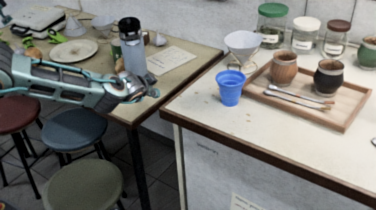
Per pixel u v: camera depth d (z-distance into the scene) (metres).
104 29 1.596
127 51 1.212
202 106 0.963
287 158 0.792
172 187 1.905
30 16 1.707
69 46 1.609
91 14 1.926
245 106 0.953
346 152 0.799
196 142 0.996
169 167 2.020
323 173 0.753
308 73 1.046
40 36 1.671
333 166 0.768
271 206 0.948
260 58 1.155
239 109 0.944
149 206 1.528
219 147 0.948
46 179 1.993
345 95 0.962
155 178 1.962
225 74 0.959
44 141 1.546
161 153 2.114
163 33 1.691
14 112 1.720
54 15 1.702
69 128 1.601
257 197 0.963
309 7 1.206
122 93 0.839
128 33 1.157
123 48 1.214
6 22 1.584
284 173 0.855
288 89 0.998
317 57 1.142
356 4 1.113
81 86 0.786
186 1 1.512
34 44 1.636
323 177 0.749
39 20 1.665
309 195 0.844
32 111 1.719
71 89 0.776
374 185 0.721
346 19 1.155
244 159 0.914
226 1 1.396
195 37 1.586
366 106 0.928
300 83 1.019
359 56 1.050
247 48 1.019
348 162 0.775
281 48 1.202
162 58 1.485
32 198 1.889
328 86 0.923
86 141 1.529
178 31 1.628
